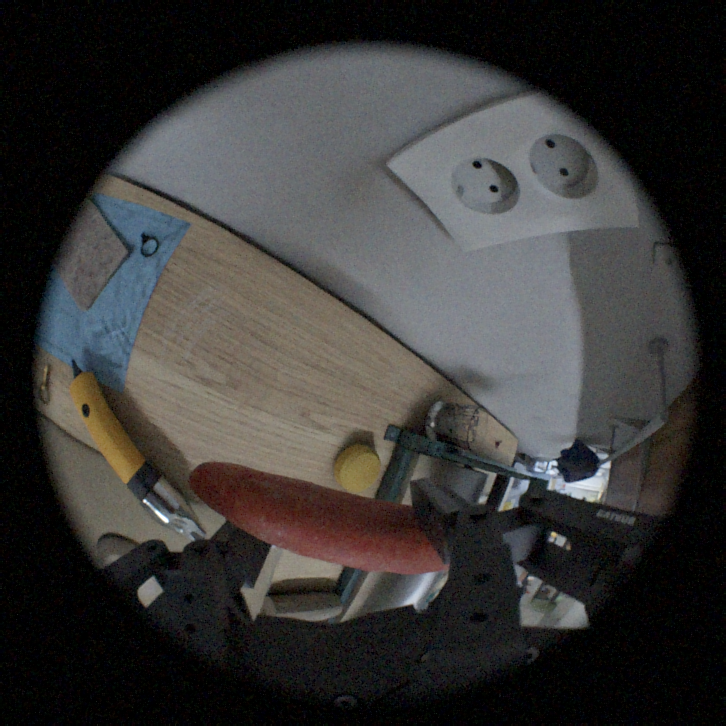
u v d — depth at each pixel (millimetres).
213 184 143
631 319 107
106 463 120
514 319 218
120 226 107
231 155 108
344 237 201
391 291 268
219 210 186
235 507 53
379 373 352
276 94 53
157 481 141
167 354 179
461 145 65
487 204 104
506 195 93
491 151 61
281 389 263
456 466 332
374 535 73
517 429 746
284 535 58
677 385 92
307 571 285
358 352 327
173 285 175
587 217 61
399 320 333
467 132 56
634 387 174
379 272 240
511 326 232
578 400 311
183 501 159
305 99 61
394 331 377
